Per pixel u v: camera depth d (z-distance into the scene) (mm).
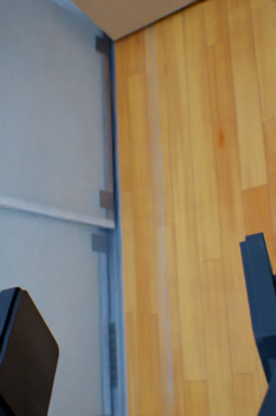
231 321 1642
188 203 1805
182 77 1904
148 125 1966
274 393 126
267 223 1620
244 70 1752
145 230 1899
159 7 1909
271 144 1652
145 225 1902
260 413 123
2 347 163
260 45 1730
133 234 1929
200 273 1735
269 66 1698
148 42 2029
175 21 1964
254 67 1731
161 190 1883
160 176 1895
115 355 1892
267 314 140
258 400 1551
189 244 1778
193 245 1768
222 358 1641
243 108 1732
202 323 1702
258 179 1661
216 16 1855
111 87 2109
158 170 1905
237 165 1713
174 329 1762
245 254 162
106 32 2045
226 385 1619
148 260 1870
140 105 2005
